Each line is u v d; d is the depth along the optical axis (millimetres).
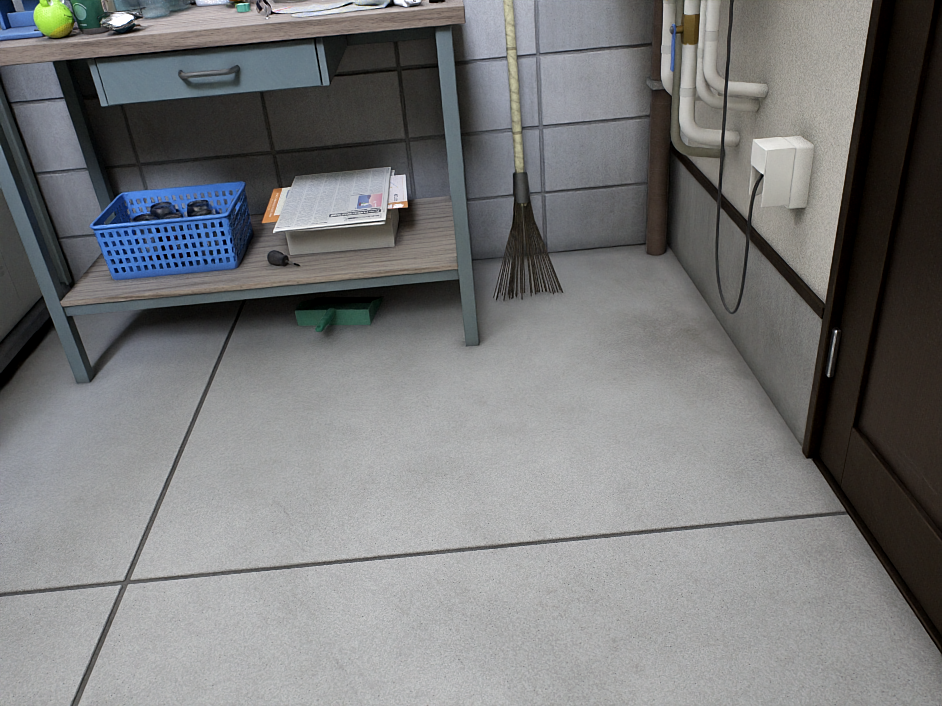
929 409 1216
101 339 2299
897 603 1298
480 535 1504
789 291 1636
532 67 2275
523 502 1573
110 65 1714
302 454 1761
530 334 2133
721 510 1511
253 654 1311
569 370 1967
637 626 1299
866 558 1384
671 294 2264
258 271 2039
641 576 1388
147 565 1505
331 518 1576
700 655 1243
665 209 2421
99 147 2320
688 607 1324
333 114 2309
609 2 2200
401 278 2004
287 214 2047
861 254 1357
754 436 1692
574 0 2193
